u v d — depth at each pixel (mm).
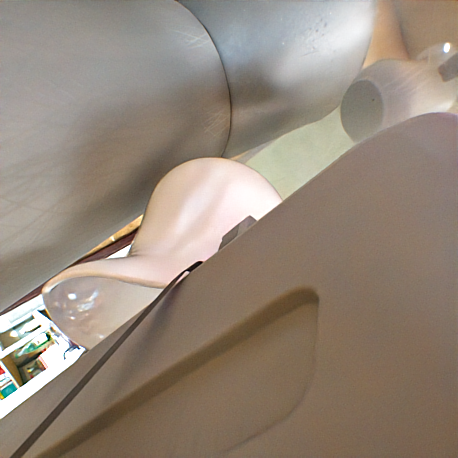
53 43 179
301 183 279
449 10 167
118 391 51
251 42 249
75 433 52
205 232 126
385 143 50
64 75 182
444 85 181
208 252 119
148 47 224
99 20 203
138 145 227
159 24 237
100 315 135
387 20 185
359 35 197
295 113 251
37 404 84
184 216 131
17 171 173
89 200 215
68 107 185
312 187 60
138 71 216
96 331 134
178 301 65
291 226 52
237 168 154
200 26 268
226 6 250
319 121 240
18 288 219
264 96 263
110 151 211
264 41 241
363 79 207
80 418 54
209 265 69
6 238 184
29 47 171
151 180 255
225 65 276
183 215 132
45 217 196
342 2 196
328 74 220
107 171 215
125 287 145
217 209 135
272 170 294
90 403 56
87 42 193
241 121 293
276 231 55
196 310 54
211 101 270
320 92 230
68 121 186
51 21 182
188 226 127
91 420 51
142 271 101
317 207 50
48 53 177
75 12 193
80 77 189
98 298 131
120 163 221
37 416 75
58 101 181
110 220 247
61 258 233
